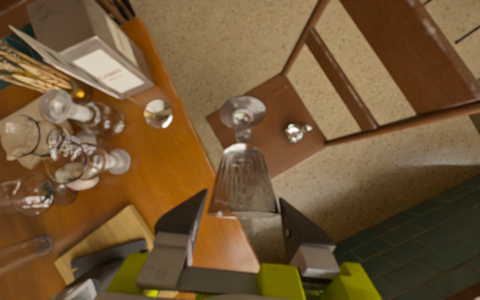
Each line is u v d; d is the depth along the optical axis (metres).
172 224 0.102
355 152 1.051
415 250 0.747
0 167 0.361
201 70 1.132
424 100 0.287
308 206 1.048
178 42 1.151
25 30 0.887
